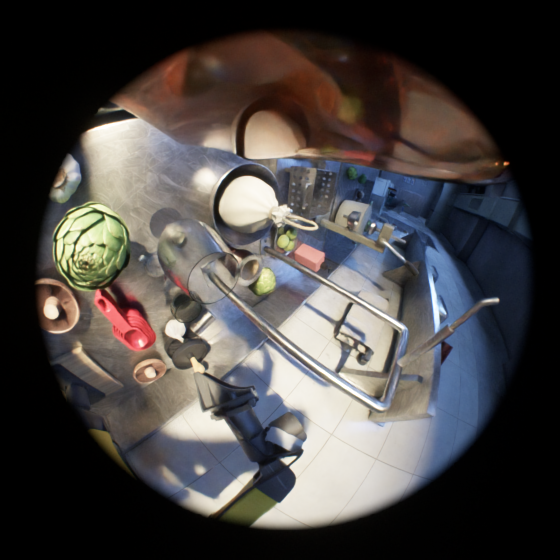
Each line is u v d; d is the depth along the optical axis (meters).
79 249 0.063
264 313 0.627
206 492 0.129
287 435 0.186
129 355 0.245
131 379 0.259
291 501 0.141
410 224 2.572
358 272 0.961
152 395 0.300
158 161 0.157
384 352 0.536
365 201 1.522
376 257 1.156
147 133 0.113
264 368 0.478
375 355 0.528
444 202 2.319
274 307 0.656
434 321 0.348
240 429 0.177
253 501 0.075
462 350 0.484
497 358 0.358
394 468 0.180
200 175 0.232
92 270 0.081
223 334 0.531
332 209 0.805
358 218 0.635
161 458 0.168
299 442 0.180
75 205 0.076
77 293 0.116
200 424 0.297
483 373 0.334
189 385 0.365
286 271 0.734
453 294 0.880
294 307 0.665
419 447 0.210
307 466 0.234
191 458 0.204
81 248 0.065
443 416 0.267
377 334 0.525
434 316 0.363
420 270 0.693
